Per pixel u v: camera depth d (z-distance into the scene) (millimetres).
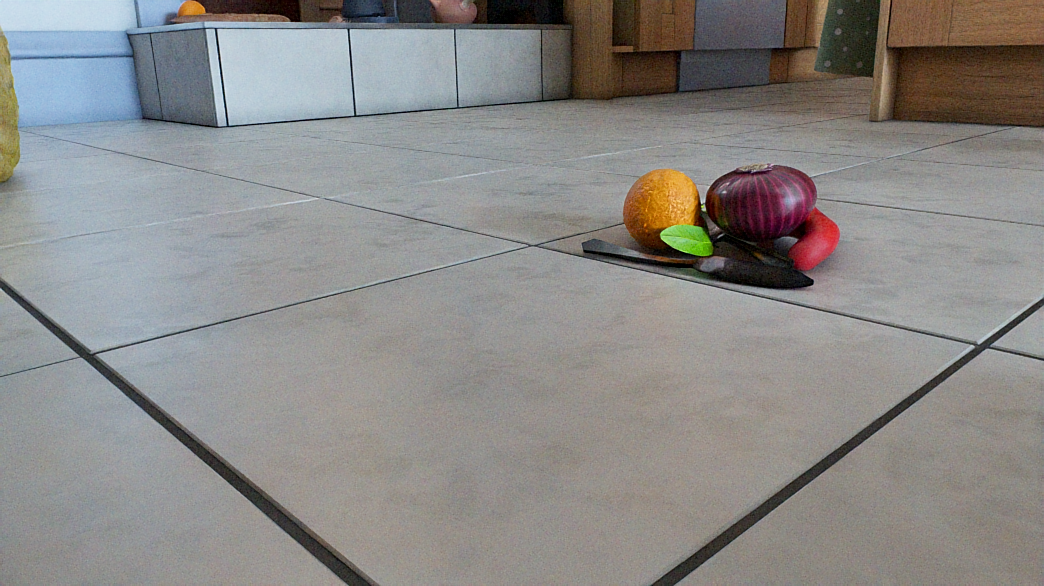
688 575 237
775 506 274
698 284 526
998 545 247
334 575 240
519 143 1352
